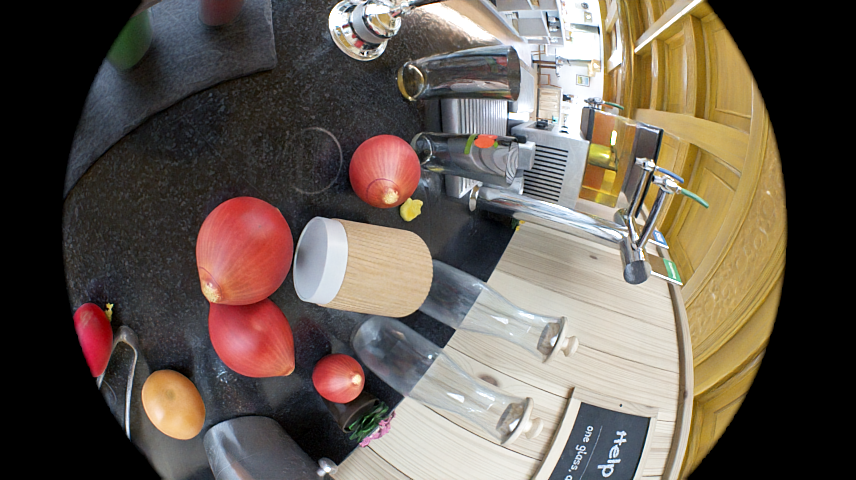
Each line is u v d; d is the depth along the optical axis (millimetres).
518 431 141
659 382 174
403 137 253
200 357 95
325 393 183
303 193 170
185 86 53
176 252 82
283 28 92
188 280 92
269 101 115
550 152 556
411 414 280
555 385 280
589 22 2907
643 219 662
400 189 170
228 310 96
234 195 117
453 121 295
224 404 108
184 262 88
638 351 263
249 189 127
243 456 71
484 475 168
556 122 4420
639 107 2369
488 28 1945
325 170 182
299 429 211
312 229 165
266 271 95
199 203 94
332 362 208
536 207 405
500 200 449
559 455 156
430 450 220
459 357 371
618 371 250
